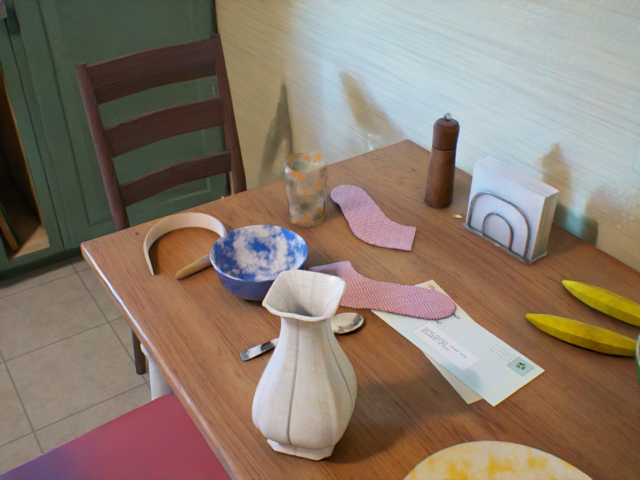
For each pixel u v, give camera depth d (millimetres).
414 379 932
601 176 1163
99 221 2288
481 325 1023
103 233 2310
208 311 1044
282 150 2104
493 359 963
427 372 943
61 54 1961
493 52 1275
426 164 1435
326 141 1871
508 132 1306
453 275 1123
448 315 1033
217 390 913
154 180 1670
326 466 816
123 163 2229
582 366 956
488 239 1202
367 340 994
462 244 1196
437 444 844
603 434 860
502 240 1186
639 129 1078
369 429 861
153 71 1595
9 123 2262
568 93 1166
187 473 1160
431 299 1061
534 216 1110
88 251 1170
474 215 1221
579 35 1114
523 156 1294
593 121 1143
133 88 1578
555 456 832
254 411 794
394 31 1490
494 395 908
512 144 1307
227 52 2207
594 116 1138
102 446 1205
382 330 1012
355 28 1603
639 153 1085
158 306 1052
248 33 2048
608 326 1025
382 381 928
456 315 1039
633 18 1030
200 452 1195
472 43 1312
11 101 1970
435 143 1230
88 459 1183
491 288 1096
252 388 916
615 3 1046
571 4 1109
